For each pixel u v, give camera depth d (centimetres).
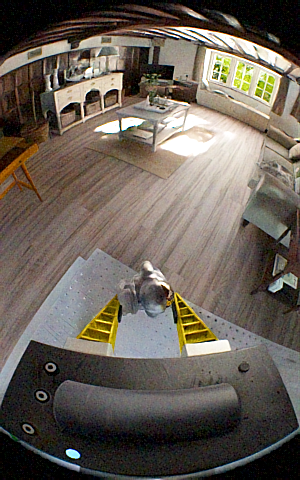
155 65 286.8
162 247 152.1
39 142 213.4
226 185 198.6
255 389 5.1
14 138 106.8
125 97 362.6
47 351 7.2
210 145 244.9
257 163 166.2
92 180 186.6
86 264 52.4
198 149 233.7
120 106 312.7
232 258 151.5
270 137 215.4
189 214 171.3
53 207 165.8
